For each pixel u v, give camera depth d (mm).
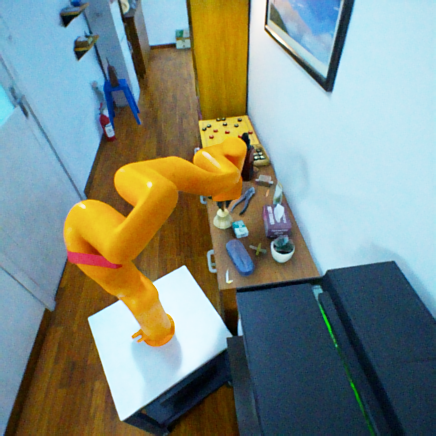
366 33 561
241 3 1395
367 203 633
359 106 616
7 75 1633
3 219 1450
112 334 978
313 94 835
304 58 847
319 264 959
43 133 1939
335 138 739
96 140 2962
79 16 2934
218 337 948
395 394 368
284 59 1039
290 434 383
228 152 755
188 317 1004
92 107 2970
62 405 1400
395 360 402
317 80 761
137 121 3417
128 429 1315
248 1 1394
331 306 497
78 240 560
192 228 2184
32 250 1655
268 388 423
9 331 1385
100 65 3443
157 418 1157
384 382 378
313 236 980
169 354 920
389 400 365
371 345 418
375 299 468
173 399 1171
